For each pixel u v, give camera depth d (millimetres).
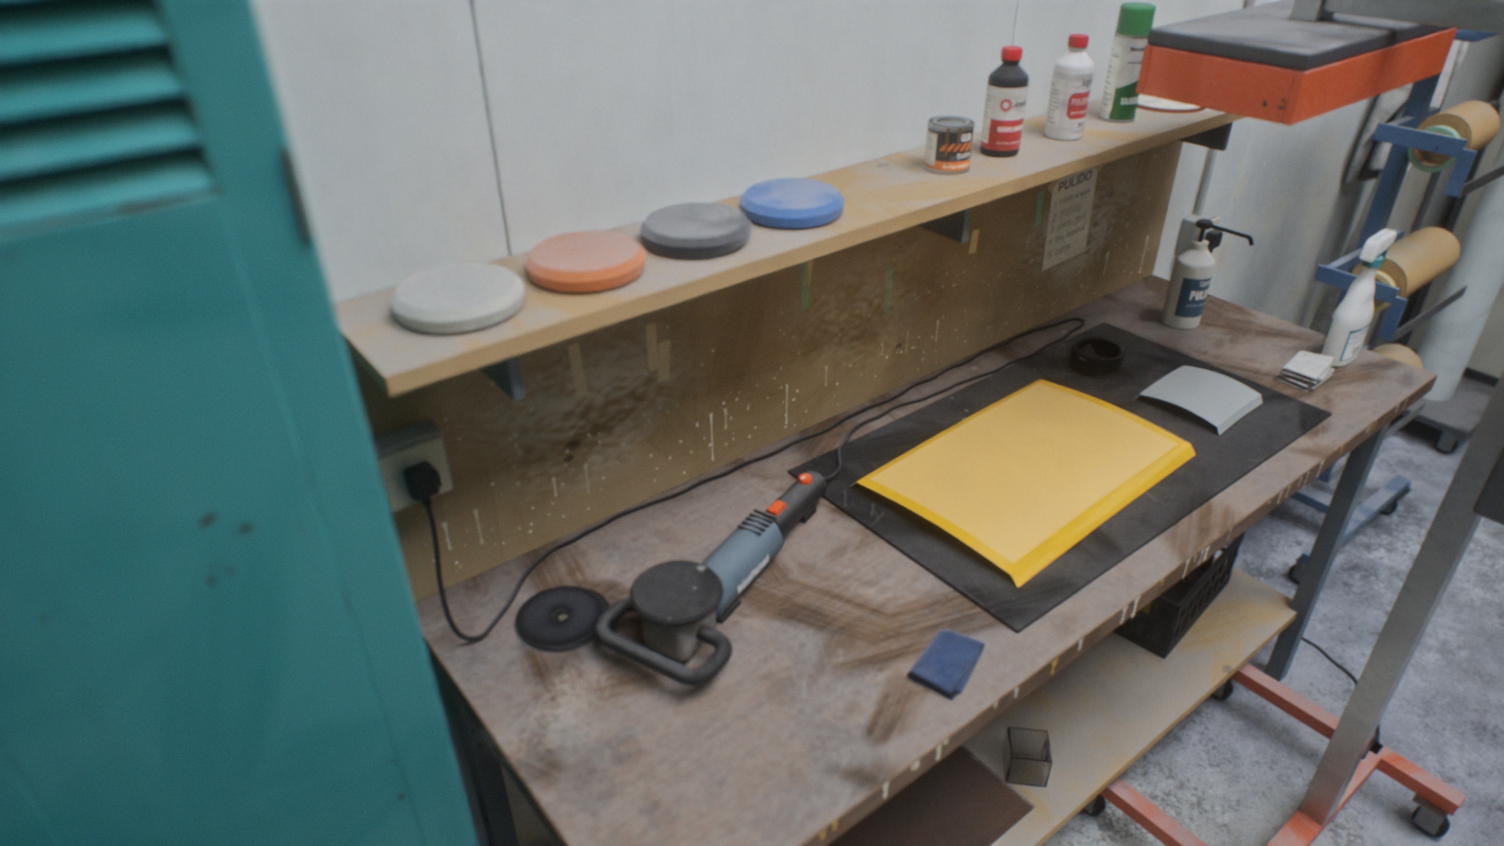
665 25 1275
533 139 1227
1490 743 2251
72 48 547
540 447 1425
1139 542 1496
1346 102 1395
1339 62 1329
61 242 581
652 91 1305
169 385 653
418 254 1196
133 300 618
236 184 627
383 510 798
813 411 1784
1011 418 1754
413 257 1194
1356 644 2522
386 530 808
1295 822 1933
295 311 685
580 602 1389
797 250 1293
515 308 1111
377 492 787
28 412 608
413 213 1170
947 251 1832
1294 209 2769
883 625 1356
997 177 1531
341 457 754
